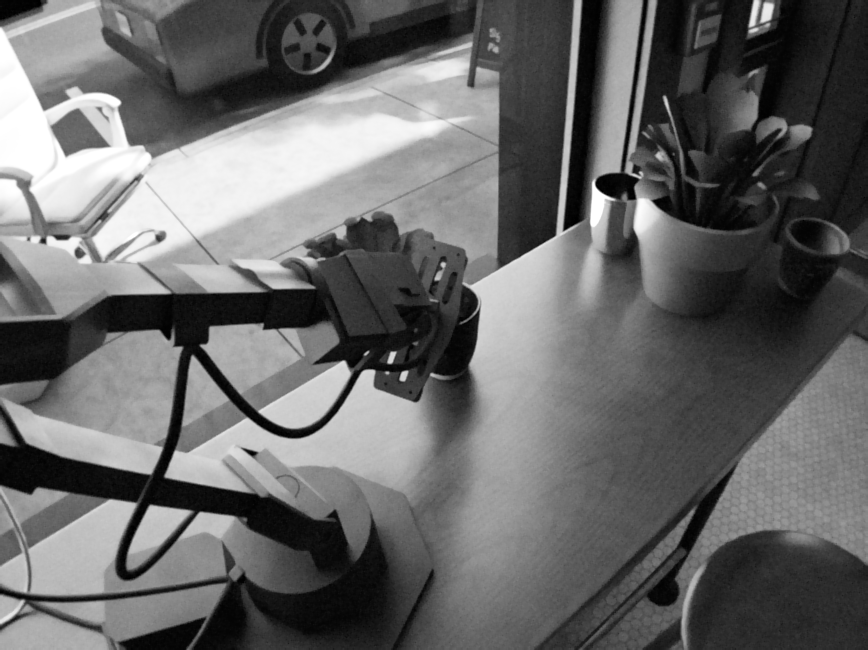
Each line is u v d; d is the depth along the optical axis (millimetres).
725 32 973
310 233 2665
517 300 832
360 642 511
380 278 433
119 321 281
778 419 1816
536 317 807
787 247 771
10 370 218
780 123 681
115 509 626
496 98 3582
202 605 494
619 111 967
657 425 671
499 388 723
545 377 732
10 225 2015
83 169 2150
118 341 2236
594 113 1010
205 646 511
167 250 2646
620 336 773
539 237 1224
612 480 625
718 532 1567
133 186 2208
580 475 632
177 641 501
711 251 688
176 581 511
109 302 266
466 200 2783
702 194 669
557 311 813
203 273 339
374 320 405
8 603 546
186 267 339
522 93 1119
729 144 628
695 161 644
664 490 612
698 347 752
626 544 573
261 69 3870
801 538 846
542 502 612
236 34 3622
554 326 793
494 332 791
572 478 630
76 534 604
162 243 2689
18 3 294
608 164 1042
